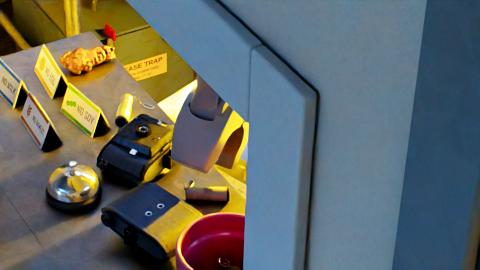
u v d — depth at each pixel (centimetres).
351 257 88.4
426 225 76.8
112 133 219.1
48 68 228.0
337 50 82.0
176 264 179.5
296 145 87.4
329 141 86.3
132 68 353.5
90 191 202.8
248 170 94.9
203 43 95.1
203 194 204.9
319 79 85.0
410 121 77.3
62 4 354.6
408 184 77.2
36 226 200.5
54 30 350.1
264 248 96.4
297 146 87.3
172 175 211.0
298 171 88.4
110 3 355.7
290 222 91.5
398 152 79.4
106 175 210.5
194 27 95.6
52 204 203.5
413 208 77.5
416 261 79.0
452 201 73.7
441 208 74.9
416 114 74.3
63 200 202.1
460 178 72.4
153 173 208.6
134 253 196.4
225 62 92.9
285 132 88.2
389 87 78.1
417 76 73.1
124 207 194.9
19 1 368.1
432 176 74.7
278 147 89.7
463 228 73.6
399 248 80.2
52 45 239.1
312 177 89.8
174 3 97.4
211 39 93.8
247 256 99.4
